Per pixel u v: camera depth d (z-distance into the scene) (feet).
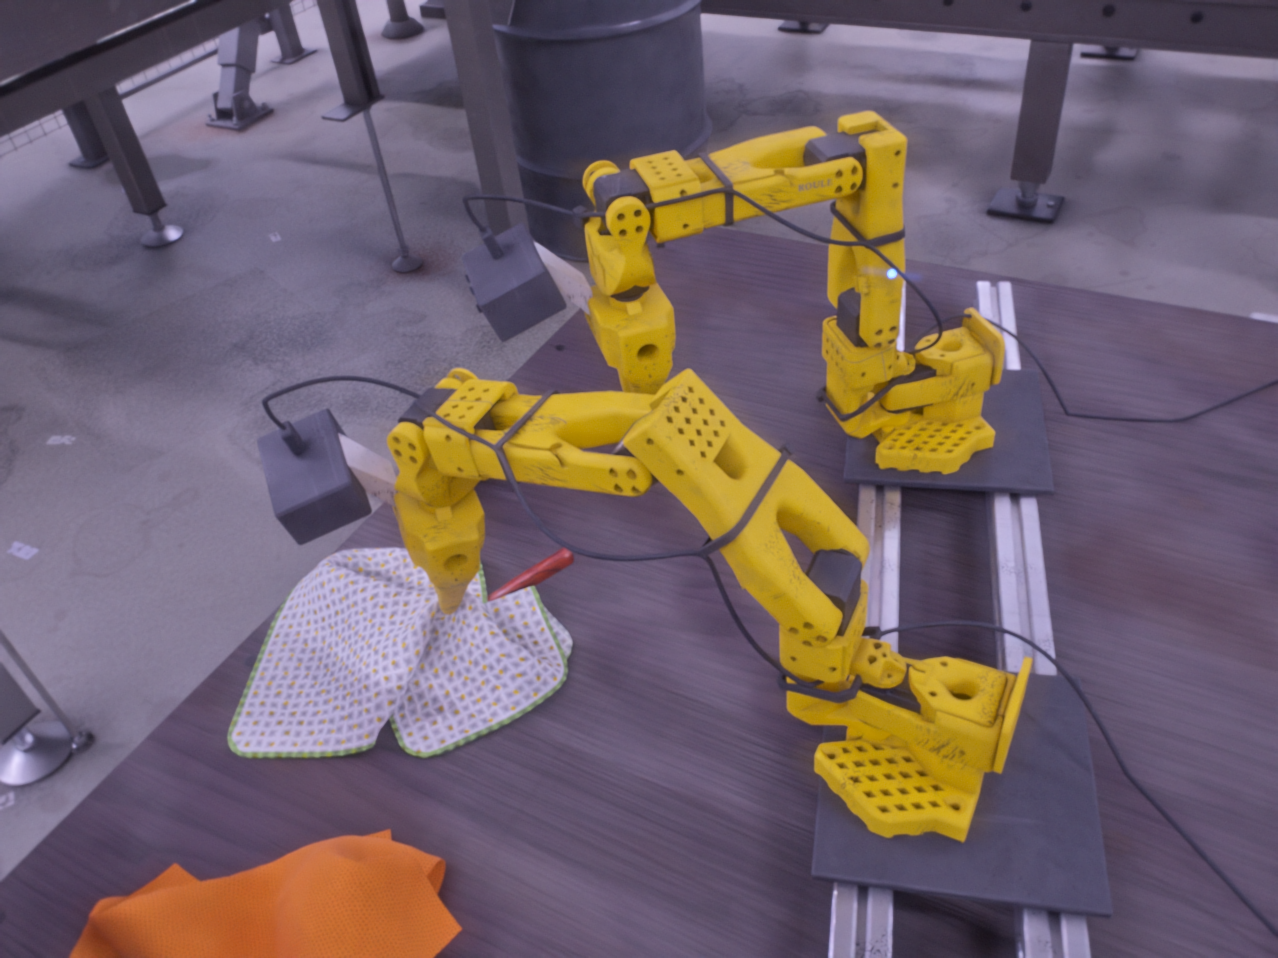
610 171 2.044
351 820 2.081
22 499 6.379
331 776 2.163
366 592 2.365
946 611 2.349
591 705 2.240
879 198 2.094
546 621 2.380
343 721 2.230
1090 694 2.151
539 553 2.602
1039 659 2.105
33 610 5.646
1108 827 1.931
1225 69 9.595
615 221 1.946
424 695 2.266
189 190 9.593
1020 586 2.276
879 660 1.796
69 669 5.303
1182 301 6.879
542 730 2.203
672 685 2.261
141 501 6.264
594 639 2.377
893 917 1.840
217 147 10.306
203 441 6.664
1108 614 2.302
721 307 3.378
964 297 3.298
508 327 2.089
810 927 1.839
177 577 5.741
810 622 1.656
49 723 5.004
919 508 2.604
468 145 9.806
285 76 11.683
